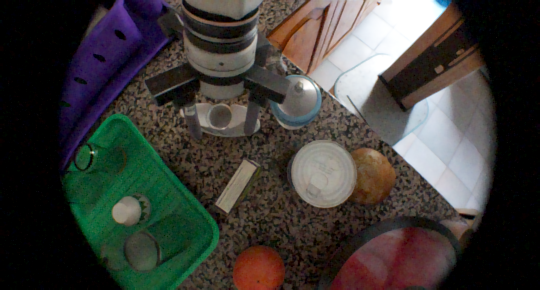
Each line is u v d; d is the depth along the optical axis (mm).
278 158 369
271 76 203
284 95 198
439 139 1283
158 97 166
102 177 359
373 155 317
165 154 371
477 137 1284
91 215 343
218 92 197
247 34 154
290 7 440
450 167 1245
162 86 168
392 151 370
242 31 146
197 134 275
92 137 357
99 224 340
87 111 386
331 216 349
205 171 365
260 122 382
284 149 372
